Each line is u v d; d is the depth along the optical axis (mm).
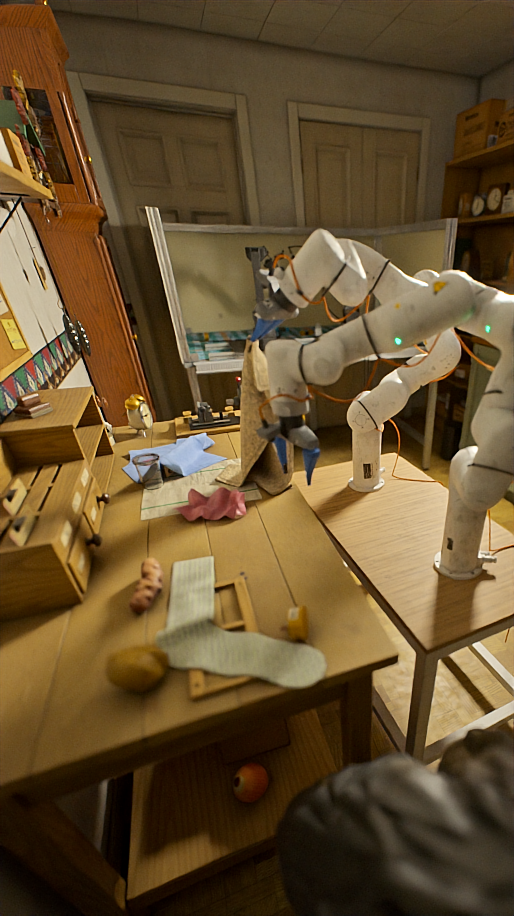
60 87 1467
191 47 2307
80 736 562
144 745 571
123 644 695
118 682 581
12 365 1090
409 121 2818
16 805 588
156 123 2470
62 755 541
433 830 356
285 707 719
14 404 1080
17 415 987
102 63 2222
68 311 1813
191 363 2117
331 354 758
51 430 946
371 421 1227
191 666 645
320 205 2891
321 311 3161
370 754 898
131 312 2797
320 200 2876
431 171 3025
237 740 1014
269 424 857
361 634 716
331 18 2155
